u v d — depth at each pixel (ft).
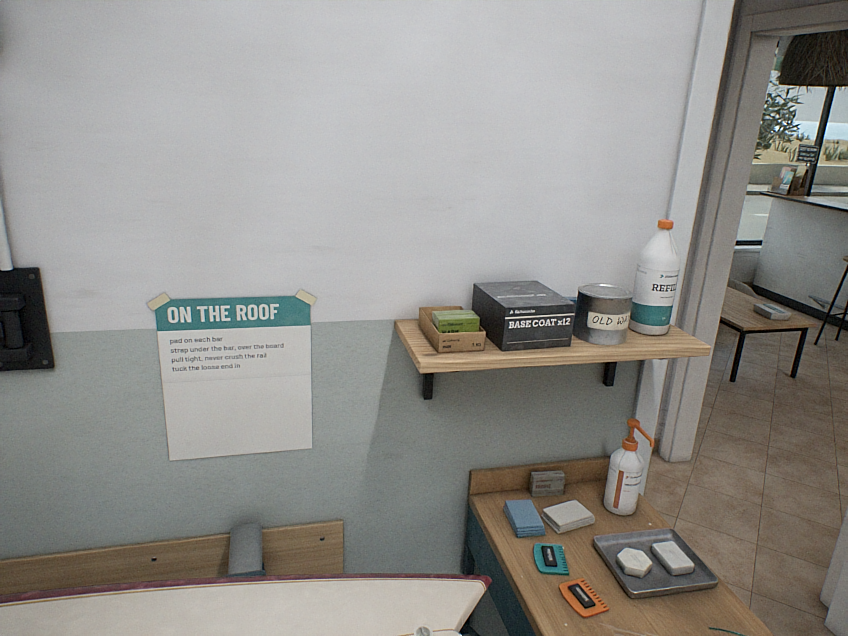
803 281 19.548
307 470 4.677
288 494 4.703
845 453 11.442
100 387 4.103
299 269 4.176
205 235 3.959
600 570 4.291
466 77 4.040
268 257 4.100
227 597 3.602
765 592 7.999
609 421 5.227
